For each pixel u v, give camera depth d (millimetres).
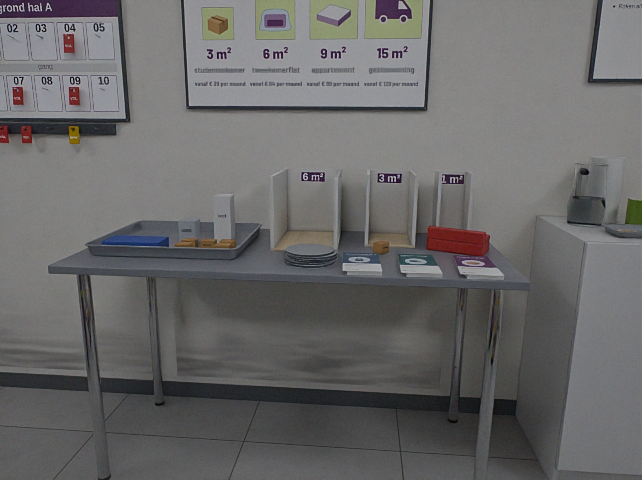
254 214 2046
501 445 1934
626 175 1880
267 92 1916
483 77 1848
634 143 1852
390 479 1745
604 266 1507
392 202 1920
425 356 2118
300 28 1853
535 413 1890
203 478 1743
